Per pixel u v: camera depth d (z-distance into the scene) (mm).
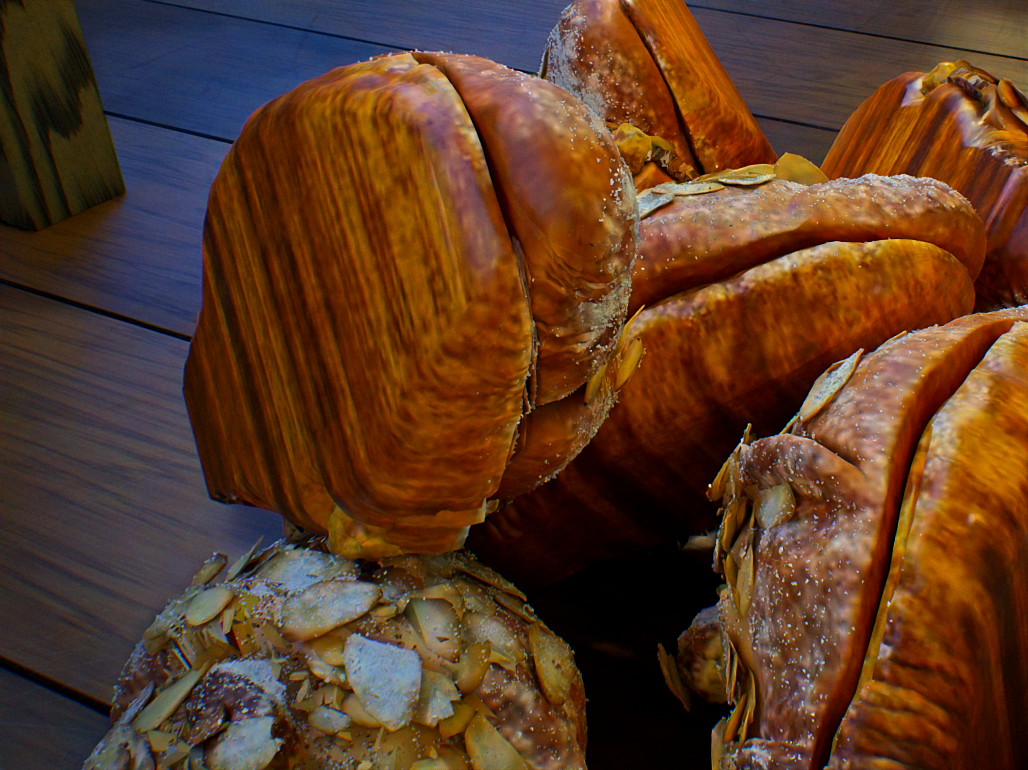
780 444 301
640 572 396
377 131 264
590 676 360
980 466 290
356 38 798
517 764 269
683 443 343
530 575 372
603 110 449
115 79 735
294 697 262
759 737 291
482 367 255
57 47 585
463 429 264
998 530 283
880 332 348
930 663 275
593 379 278
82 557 398
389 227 262
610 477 344
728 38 807
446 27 817
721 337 333
